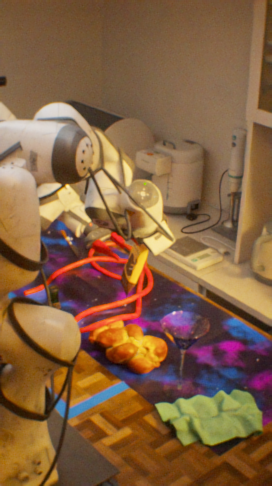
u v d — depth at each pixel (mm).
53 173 1034
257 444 1367
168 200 2491
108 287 1975
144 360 1582
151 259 2269
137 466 1303
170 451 1347
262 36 1778
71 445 1306
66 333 1057
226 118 2440
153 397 1511
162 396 1515
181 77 2574
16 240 1004
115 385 1550
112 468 1249
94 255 2163
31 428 1157
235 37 2279
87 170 1064
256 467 1302
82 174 1056
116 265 2104
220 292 2019
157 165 2365
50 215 1736
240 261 2171
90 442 1365
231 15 2260
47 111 1133
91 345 1698
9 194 985
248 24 2210
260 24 1769
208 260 2144
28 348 1049
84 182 2610
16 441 1153
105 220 1416
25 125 1052
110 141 1368
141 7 2641
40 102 2839
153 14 2595
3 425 1145
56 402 1126
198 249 2201
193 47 2468
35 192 1023
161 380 1571
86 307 1867
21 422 1139
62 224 2378
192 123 2601
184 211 2510
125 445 1361
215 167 2567
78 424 1417
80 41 2844
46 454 1197
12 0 2539
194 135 2612
